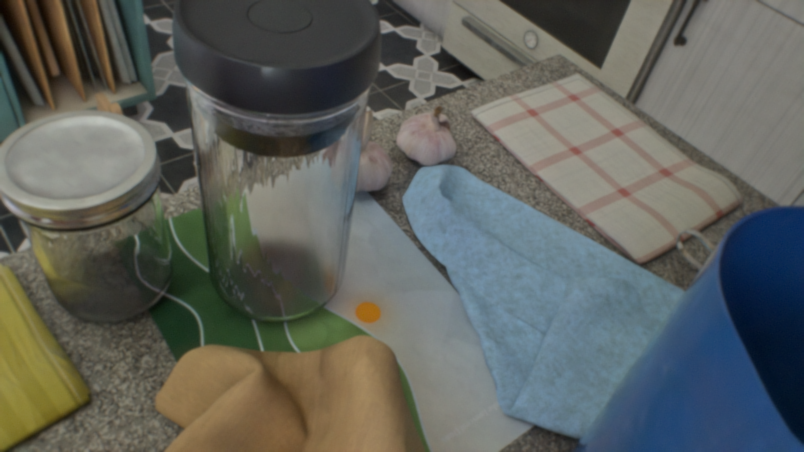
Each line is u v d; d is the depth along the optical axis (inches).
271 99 11.88
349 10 13.50
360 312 18.99
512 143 25.57
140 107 77.69
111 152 15.18
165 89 80.81
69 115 15.65
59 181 14.32
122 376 16.46
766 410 7.82
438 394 17.53
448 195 22.52
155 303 18.09
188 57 11.97
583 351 18.80
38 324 16.76
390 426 14.03
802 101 60.44
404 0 103.87
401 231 21.52
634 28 68.68
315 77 11.82
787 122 62.22
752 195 26.03
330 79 12.02
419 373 17.89
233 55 11.68
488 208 22.88
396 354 18.19
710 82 66.67
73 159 14.84
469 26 85.94
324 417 16.10
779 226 10.86
